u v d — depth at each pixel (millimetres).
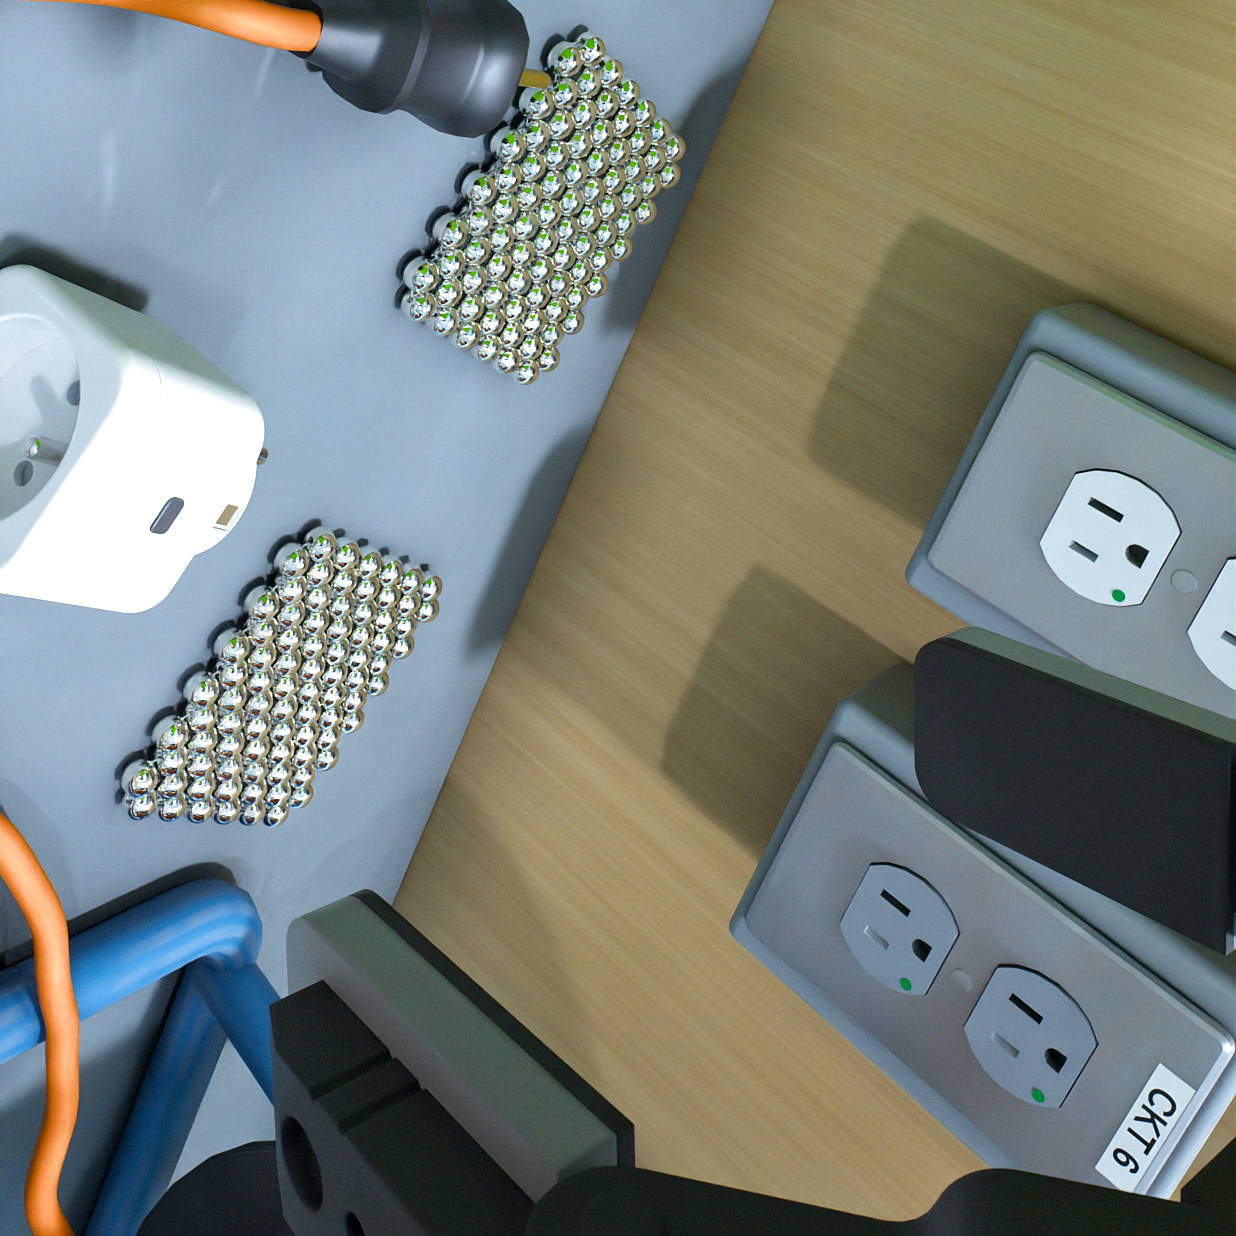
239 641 392
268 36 285
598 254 448
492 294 410
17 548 252
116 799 396
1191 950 352
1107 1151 356
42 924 359
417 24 301
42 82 273
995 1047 373
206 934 425
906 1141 441
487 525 489
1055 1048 363
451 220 382
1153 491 353
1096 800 152
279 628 410
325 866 512
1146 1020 351
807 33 471
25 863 349
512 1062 100
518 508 501
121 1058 463
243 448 283
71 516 254
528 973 532
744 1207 86
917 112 447
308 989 114
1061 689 154
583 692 520
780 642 471
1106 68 412
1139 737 147
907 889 388
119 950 403
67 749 370
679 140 452
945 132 441
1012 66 429
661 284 503
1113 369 364
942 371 440
